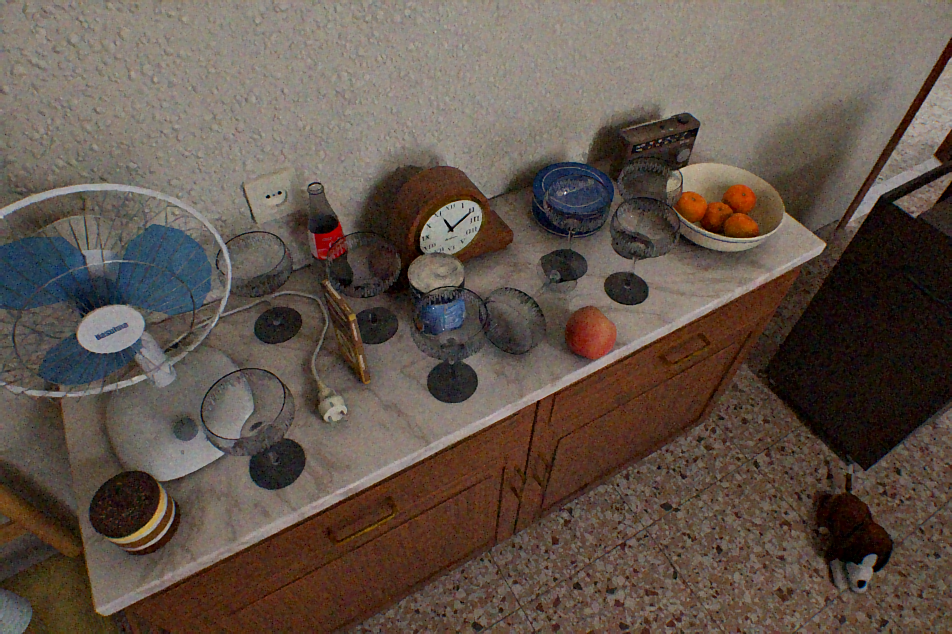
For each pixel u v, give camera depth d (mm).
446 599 1478
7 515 941
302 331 978
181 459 800
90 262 664
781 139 1647
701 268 1083
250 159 875
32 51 641
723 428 1797
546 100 1096
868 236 1379
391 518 893
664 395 1302
